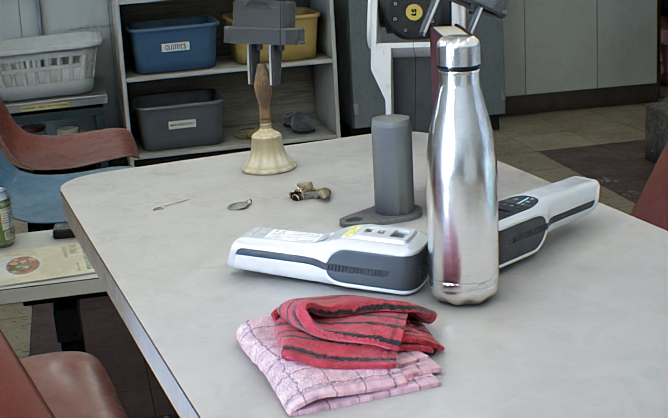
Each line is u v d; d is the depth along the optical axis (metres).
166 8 4.942
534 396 0.870
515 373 0.914
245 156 1.732
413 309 0.981
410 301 1.089
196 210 1.449
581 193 1.245
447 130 1.018
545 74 5.474
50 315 3.148
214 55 4.708
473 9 1.419
